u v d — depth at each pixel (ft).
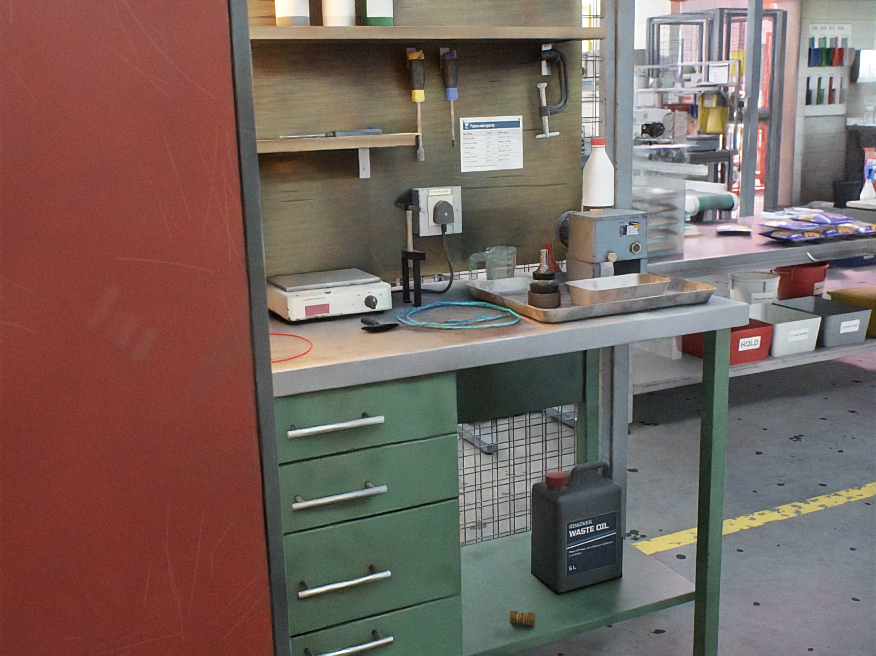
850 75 36.067
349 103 7.002
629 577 7.699
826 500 10.799
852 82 36.198
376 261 7.321
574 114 7.793
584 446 8.514
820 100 35.371
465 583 7.677
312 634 5.889
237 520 2.725
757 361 13.875
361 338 6.044
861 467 11.704
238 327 2.621
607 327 6.245
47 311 2.411
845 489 11.083
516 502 10.977
